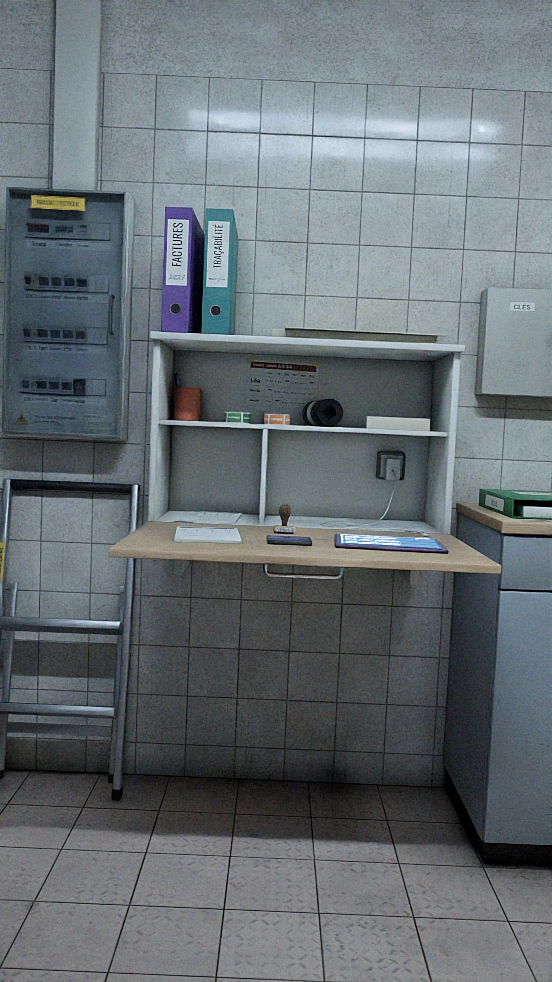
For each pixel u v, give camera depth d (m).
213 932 1.626
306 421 2.217
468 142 2.211
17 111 2.207
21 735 2.335
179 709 2.329
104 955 1.541
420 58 2.194
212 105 2.204
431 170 2.216
